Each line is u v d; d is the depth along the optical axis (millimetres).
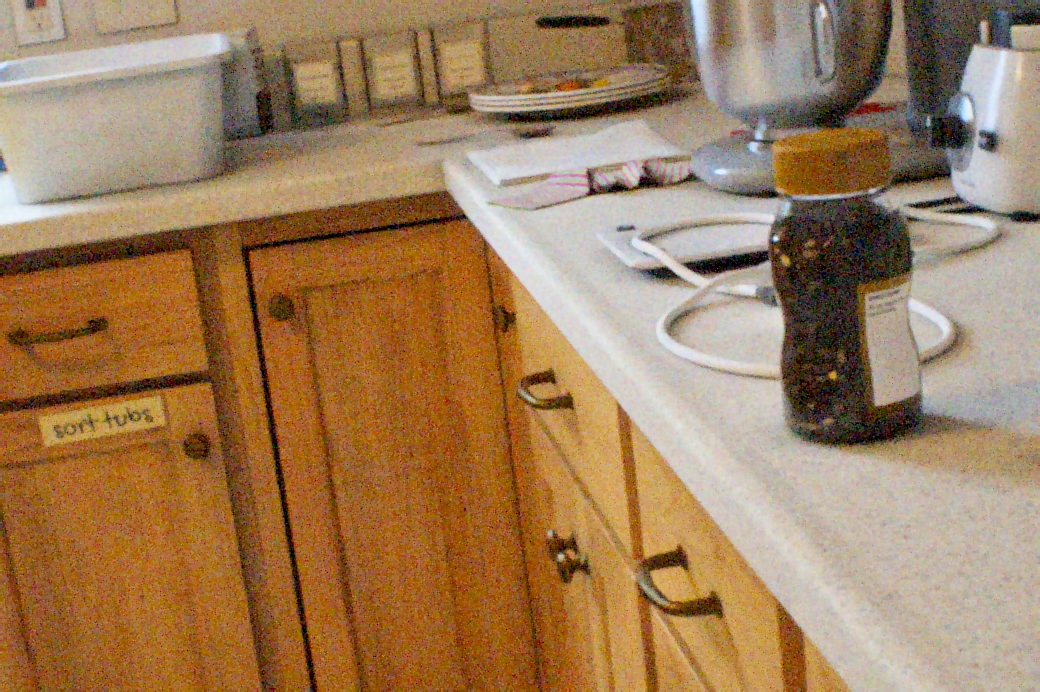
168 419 2412
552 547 1900
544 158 2251
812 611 936
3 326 2356
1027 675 797
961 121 1699
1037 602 869
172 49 2732
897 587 907
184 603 2473
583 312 1512
